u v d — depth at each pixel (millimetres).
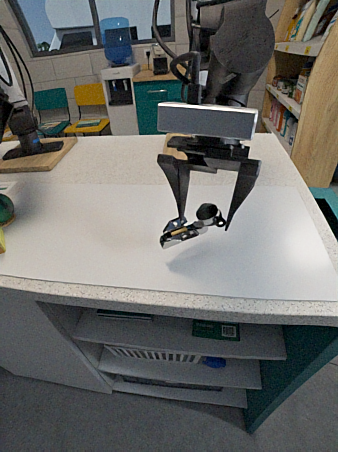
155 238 437
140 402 979
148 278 370
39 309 490
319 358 404
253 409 778
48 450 908
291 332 522
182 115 218
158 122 230
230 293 339
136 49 2274
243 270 368
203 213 360
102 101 2573
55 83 2591
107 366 785
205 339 581
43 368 840
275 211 470
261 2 205
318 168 1549
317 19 1481
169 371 760
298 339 480
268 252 391
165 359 777
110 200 546
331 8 1574
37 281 385
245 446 864
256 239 416
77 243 444
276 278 351
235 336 564
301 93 1498
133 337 602
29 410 990
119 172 654
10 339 678
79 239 452
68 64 2441
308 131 1409
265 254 388
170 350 574
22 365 872
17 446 934
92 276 381
